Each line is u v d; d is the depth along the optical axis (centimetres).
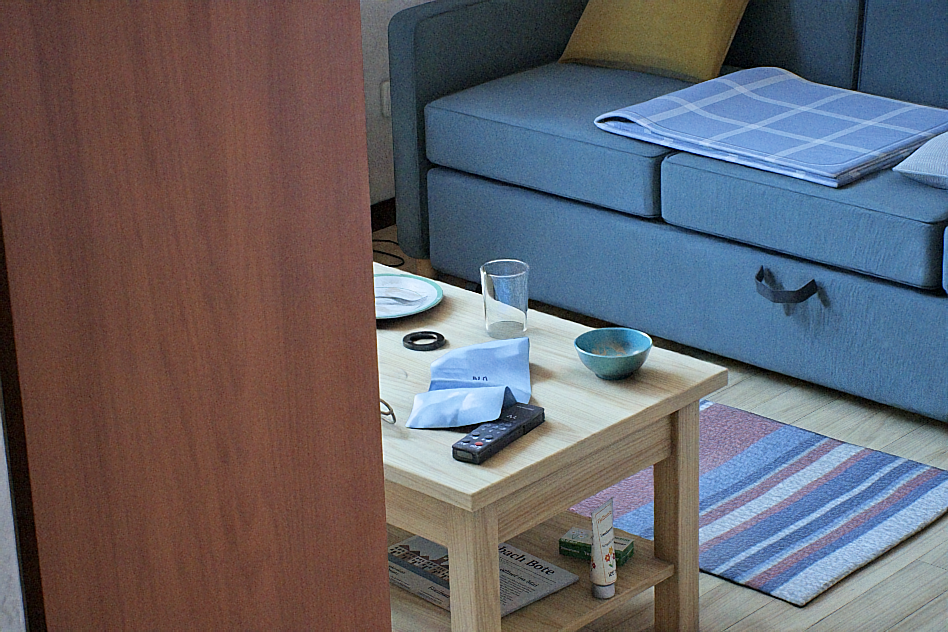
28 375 137.6
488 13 504.5
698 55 492.9
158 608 149.6
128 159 139.5
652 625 368.0
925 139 446.0
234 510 152.6
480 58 505.2
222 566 153.0
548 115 476.2
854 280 429.2
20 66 132.2
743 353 451.6
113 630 147.2
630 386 341.6
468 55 502.3
